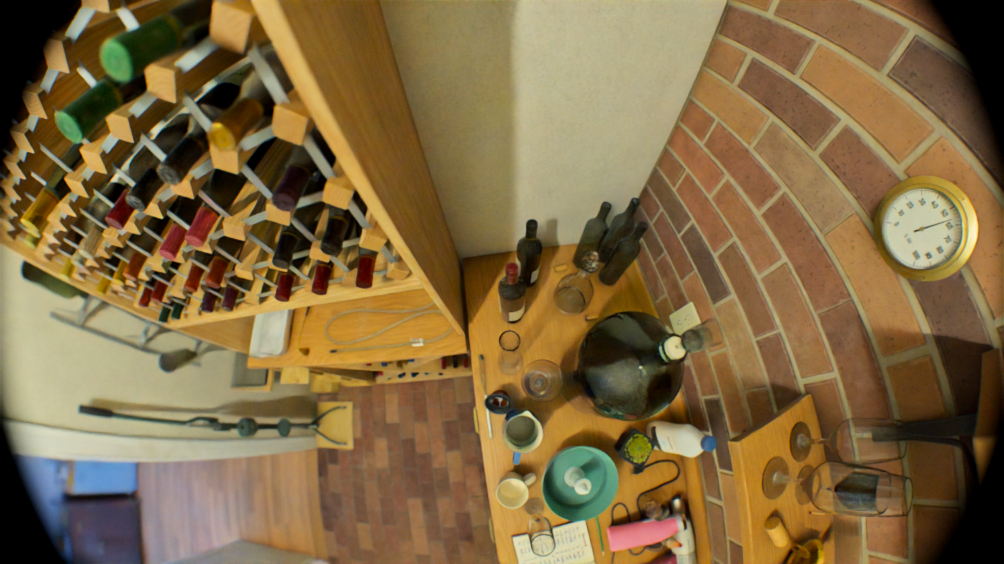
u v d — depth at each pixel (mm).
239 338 698
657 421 602
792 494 167
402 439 1385
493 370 727
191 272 285
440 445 1372
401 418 1448
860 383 148
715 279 462
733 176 360
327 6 117
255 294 410
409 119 392
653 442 536
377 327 798
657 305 712
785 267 284
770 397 316
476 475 1285
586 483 489
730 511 352
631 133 505
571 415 657
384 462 1313
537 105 434
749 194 334
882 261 121
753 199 327
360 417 1446
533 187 648
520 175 604
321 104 144
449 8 252
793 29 132
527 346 756
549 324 785
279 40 90
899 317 100
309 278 404
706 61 314
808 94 163
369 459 1317
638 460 526
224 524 916
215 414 697
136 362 387
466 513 1174
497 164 564
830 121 148
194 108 107
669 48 311
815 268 227
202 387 669
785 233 274
